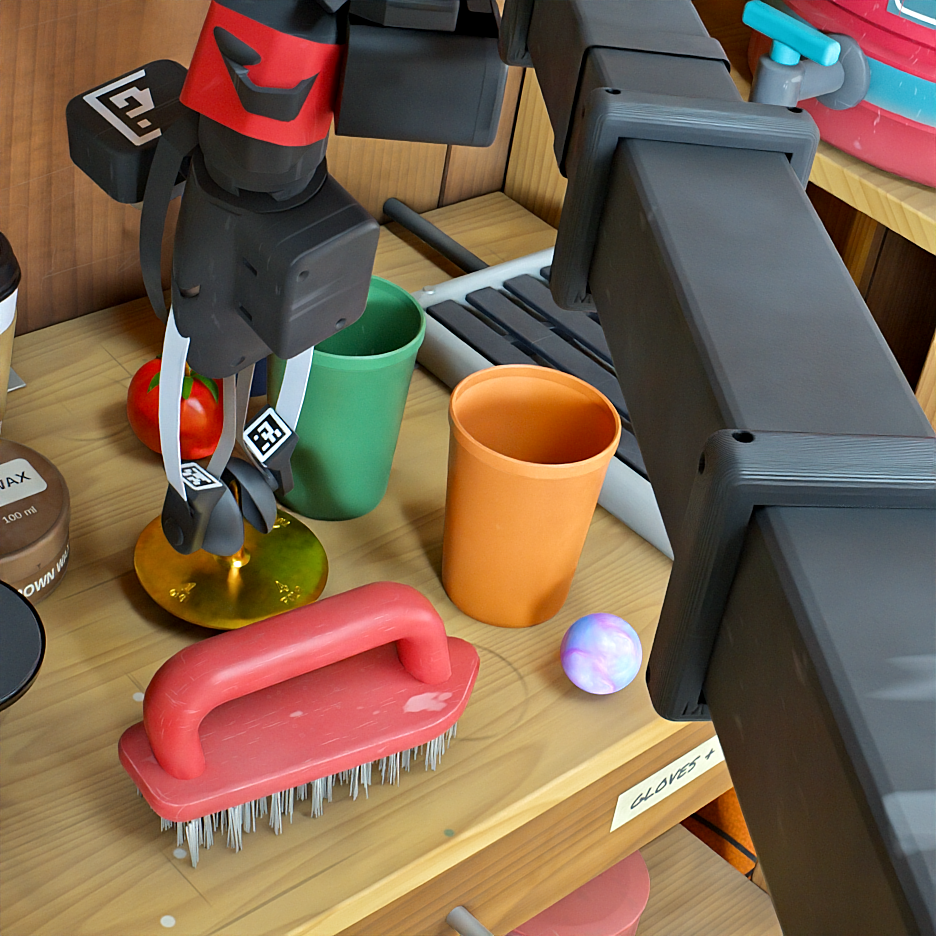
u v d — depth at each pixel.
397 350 0.766
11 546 0.677
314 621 0.630
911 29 0.907
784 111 0.376
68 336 0.871
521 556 0.752
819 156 0.958
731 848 1.309
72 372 0.846
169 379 0.626
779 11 0.889
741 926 1.119
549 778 0.705
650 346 0.328
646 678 0.288
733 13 1.109
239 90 0.518
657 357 0.323
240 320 0.602
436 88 0.535
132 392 0.795
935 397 0.951
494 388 0.778
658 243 0.329
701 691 0.284
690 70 0.405
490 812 0.680
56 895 0.577
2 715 0.602
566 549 0.764
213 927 0.589
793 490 0.262
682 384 0.307
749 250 0.333
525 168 1.109
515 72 1.086
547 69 0.446
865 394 0.299
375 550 0.799
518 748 0.715
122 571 0.736
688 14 0.435
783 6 0.963
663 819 0.829
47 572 0.698
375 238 0.583
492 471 0.727
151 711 0.590
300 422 0.773
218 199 0.560
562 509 0.743
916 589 0.253
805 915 0.232
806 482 0.262
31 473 0.719
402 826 0.660
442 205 1.094
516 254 1.063
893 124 0.935
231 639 0.609
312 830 0.644
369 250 0.585
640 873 0.972
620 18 0.422
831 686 0.232
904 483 0.268
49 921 0.565
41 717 0.648
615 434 0.756
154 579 0.716
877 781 0.217
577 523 0.758
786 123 0.372
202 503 0.682
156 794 0.593
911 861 0.207
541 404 0.791
